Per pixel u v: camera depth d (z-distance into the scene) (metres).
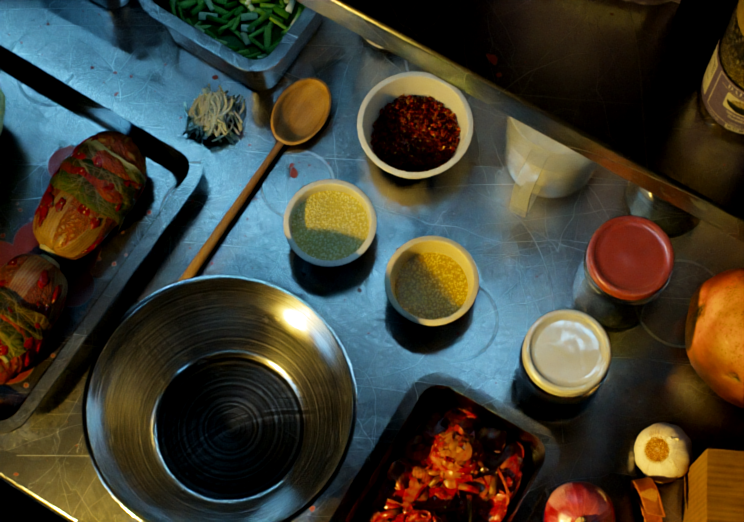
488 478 1.515
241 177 1.641
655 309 1.588
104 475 1.437
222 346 1.571
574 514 1.460
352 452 1.544
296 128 1.654
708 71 1.001
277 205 1.630
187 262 1.611
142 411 1.543
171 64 1.684
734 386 1.479
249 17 1.628
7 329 1.521
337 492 1.531
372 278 1.602
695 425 1.548
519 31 1.048
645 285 1.463
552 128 1.041
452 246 1.560
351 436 1.443
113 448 1.494
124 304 1.597
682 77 1.036
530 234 1.616
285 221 1.571
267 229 1.621
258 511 1.501
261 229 1.621
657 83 1.034
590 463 1.537
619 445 1.543
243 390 1.564
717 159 1.016
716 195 1.008
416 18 1.052
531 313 1.588
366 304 1.593
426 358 1.574
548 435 1.496
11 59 1.662
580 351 1.443
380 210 1.626
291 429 1.551
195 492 1.531
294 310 1.509
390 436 1.498
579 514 1.459
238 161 1.646
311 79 1.648
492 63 1.041
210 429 1.552
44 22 1.703
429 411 1.552
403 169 1.621
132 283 1.604
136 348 1.524
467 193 1.631
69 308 1.595
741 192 1.009
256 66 1.572
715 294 1.492
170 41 1.693
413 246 1.564
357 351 1.577
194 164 1.603
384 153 1.618
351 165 1.643
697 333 1.496
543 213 1.623
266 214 1.627
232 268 1.608
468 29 1.049
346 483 1.534
